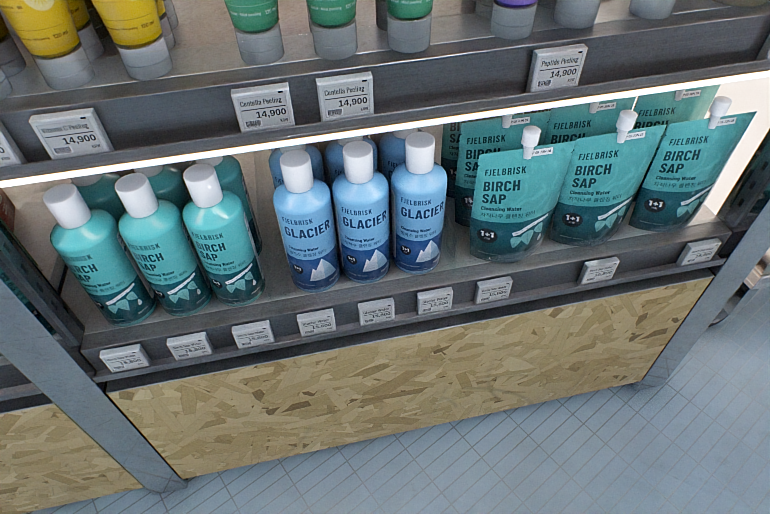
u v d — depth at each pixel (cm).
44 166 41.2
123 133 42.2
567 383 92.1
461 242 71.0
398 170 58.8
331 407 80.6
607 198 64.2
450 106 44.8
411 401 84.7
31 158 42.1
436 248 64.8
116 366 62.6
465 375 81.9
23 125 40.0
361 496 90.4
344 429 87.2
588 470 92.2
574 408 100.2
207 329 62.8
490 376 84.0
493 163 58.3
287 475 93.3
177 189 59.7
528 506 88.4
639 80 46.9
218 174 59.3
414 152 54.9
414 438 97.2
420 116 45.0
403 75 43.5
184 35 47.3
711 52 48.2
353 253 62.4
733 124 61.7
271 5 40.0
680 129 60.8
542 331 76.7
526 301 73.0
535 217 63.7
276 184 62.4
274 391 73.6
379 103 45.0
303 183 54.6
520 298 69.1
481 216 63.4
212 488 92.1
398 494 90.4
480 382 84.8
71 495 84.4
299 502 90.0
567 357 84.6
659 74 47.2
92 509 90.4
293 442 86.9
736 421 97.4
